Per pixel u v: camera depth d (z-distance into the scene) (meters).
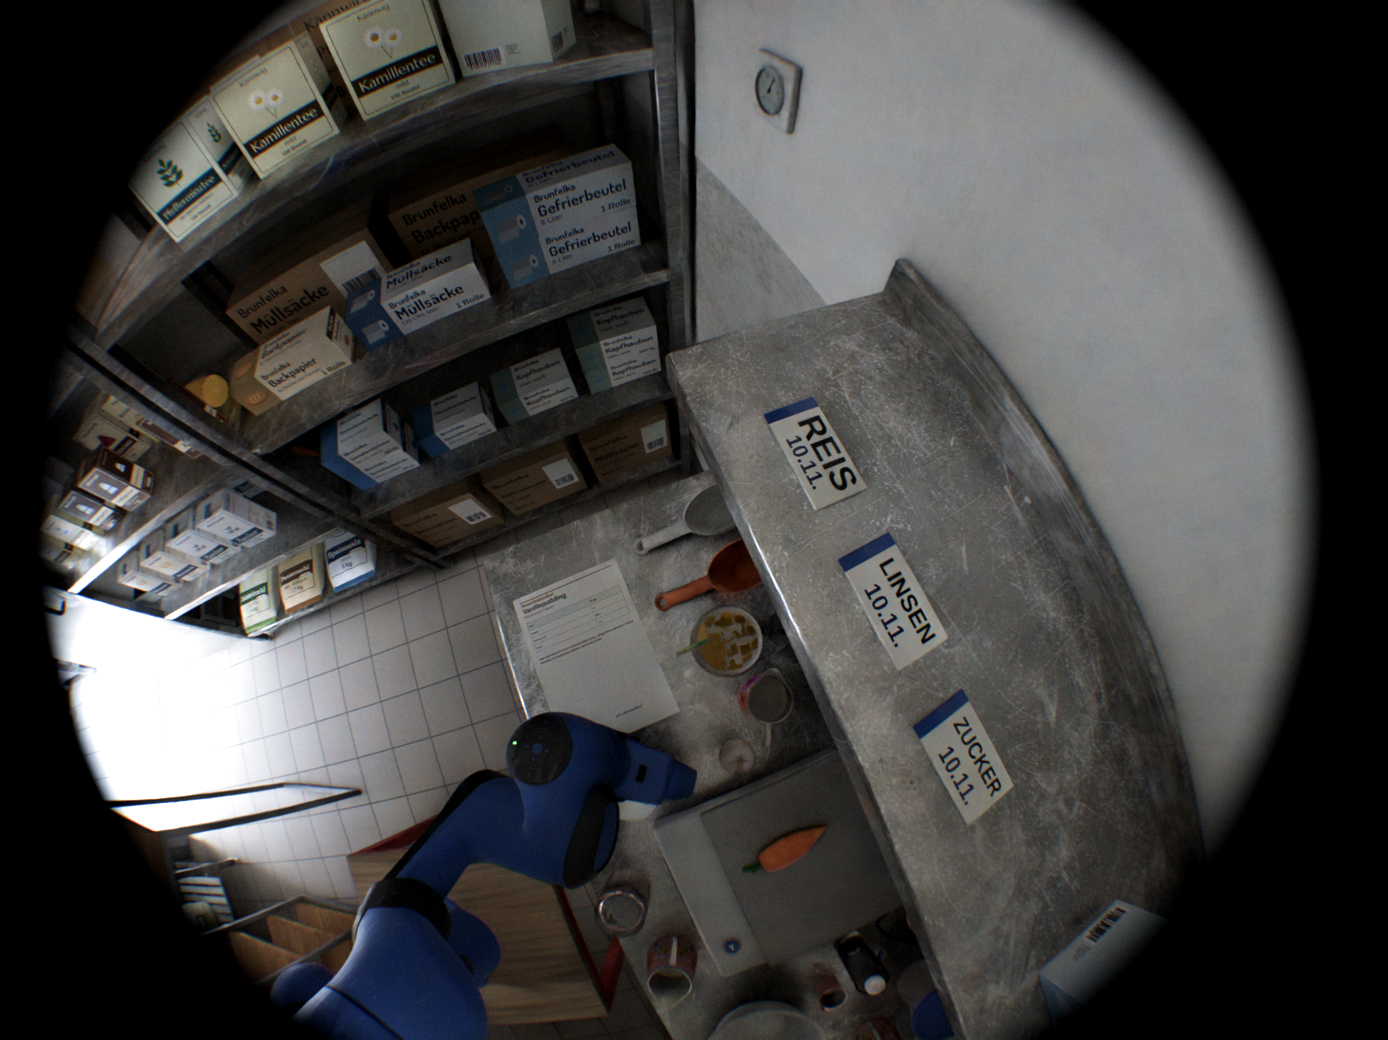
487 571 0.808
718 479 0.337
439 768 1.451
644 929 0.574
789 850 0.528
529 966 0.517
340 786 1.403
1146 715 0.216
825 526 0.300
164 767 1.334
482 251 0.884
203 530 0.979
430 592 1.704
